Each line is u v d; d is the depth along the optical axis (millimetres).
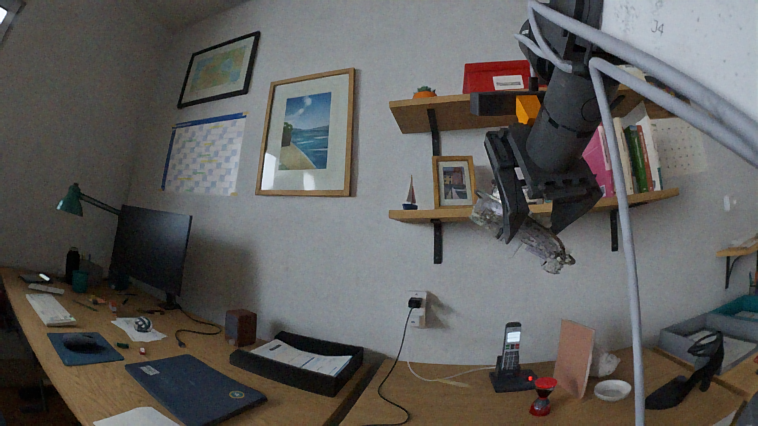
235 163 1311
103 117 1477
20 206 940
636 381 68
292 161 1180
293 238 1082
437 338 772
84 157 1343
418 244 902
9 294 567
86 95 1365
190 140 1496
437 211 698
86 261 1208
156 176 1538
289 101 1287
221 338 892
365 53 1222
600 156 600
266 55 1464
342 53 1271
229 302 1098
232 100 1456
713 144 487
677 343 307
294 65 1360
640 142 564
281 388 598
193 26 1909
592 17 121
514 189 248
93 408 298
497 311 730
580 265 662
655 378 256
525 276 731
